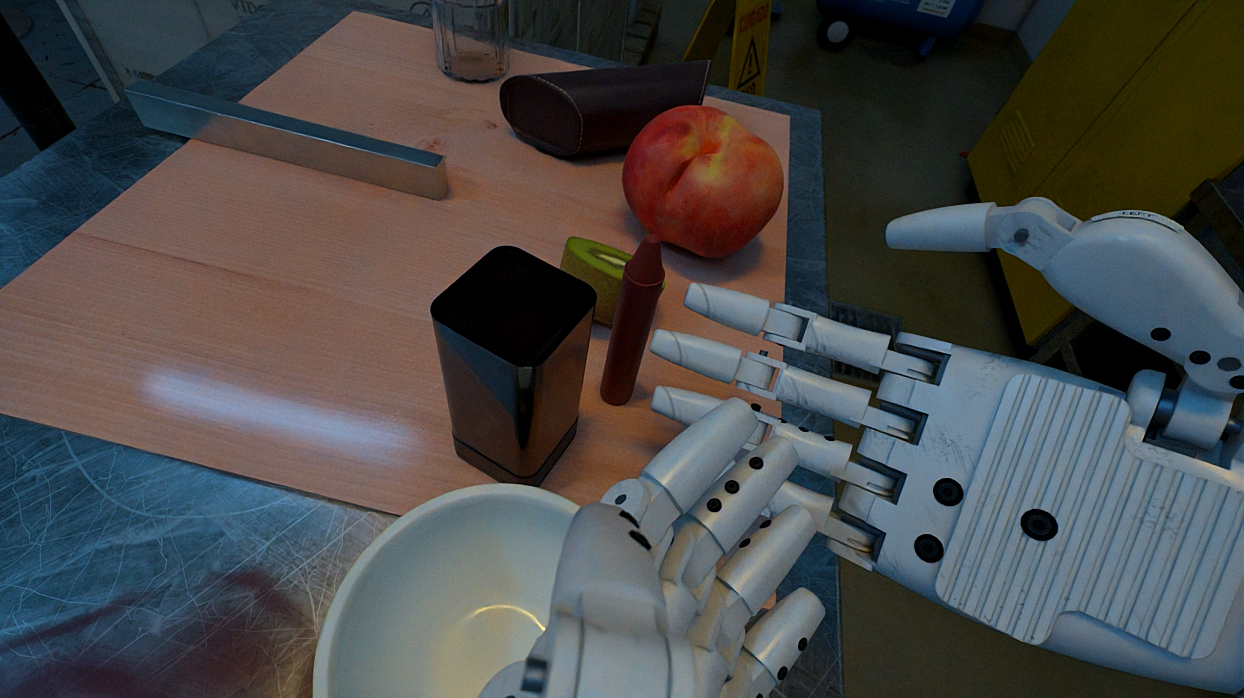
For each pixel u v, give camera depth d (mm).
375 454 260
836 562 263
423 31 504
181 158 362
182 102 356
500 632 219
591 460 274
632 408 295
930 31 2600
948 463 174
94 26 899
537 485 258
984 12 2856
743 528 142
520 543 219
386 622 196
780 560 148
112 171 350
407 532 189
